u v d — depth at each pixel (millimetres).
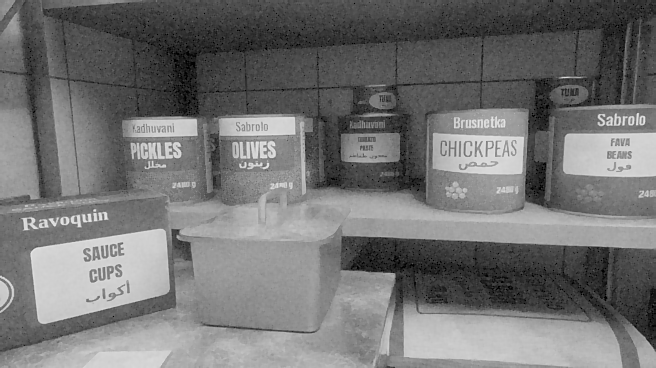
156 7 717
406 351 712
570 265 1058
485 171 648
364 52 1097
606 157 602
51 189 763
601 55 967
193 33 920
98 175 919
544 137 817
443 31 946
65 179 836
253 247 431
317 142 946
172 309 504
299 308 433
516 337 698
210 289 449
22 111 747
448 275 920
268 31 912
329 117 1140
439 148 683
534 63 1014
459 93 1060
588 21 882
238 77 1182
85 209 445
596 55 983
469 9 766
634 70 933
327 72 1125
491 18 836
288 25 861
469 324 721
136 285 482
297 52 1135
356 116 881
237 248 435
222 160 766
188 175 785
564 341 685
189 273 626
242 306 445
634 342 676
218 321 454
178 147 769
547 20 864
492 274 923
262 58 1159
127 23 824
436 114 683
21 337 424
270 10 746
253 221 464
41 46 727
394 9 755
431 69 1067
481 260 1104
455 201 671
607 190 606
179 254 825
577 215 633
